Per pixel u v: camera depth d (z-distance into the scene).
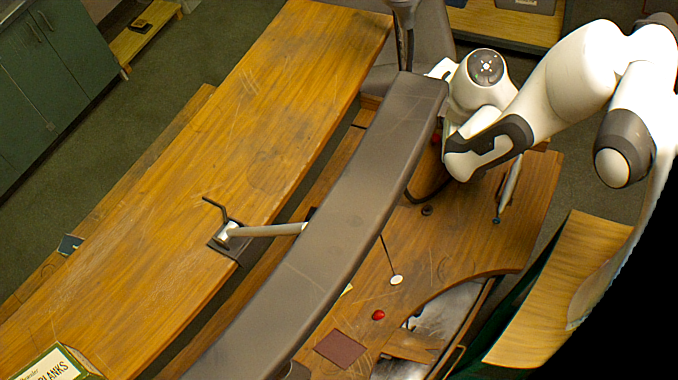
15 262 2.211
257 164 0.790
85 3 3.513
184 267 0.673
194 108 1.613
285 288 0.397
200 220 0.738
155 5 3.529
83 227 1.354
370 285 0.806
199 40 3.208
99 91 2.970
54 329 0.623
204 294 0.622
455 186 0.901
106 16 3.654
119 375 0.528
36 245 2.280
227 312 0.872
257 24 3.123
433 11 1.644
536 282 0.575
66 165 2.714
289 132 0.820
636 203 0.992
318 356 0.711
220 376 0.333
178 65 3.087
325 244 0.421
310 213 0.989
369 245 0.408
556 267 0.568
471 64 0.667
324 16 1.018
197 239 0.709
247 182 0.768
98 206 1.407
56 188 2.588
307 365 0.701
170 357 0.798
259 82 0.941
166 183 0.823
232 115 0.899
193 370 0.346
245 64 0.995
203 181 0.801
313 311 0.365
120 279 0.685
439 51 1.504
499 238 0.741
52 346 0.540
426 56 1.558
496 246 0.730
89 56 2.881
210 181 0.796
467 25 2.169
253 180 0.767
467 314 0.783
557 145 1.598
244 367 0.336
